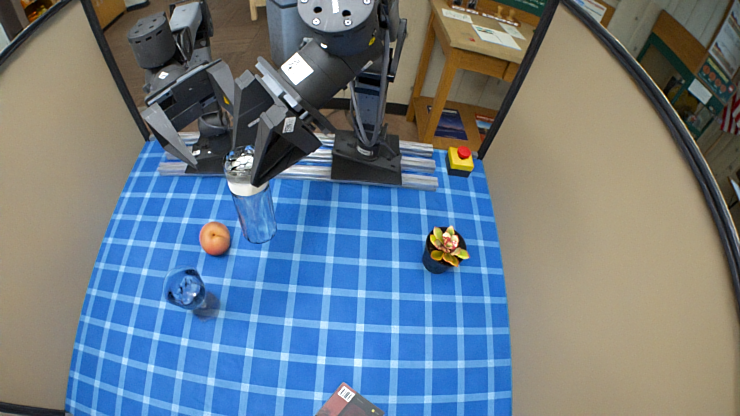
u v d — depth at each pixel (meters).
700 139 1.405
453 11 1.177
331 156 0.889
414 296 0.748
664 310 0.261
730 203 1.167
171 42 0.354
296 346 0.689
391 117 2.054
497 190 0.842
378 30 0.246
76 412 0.567
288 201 0.854
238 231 0.810
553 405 0.476
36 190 0.501
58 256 0.599
